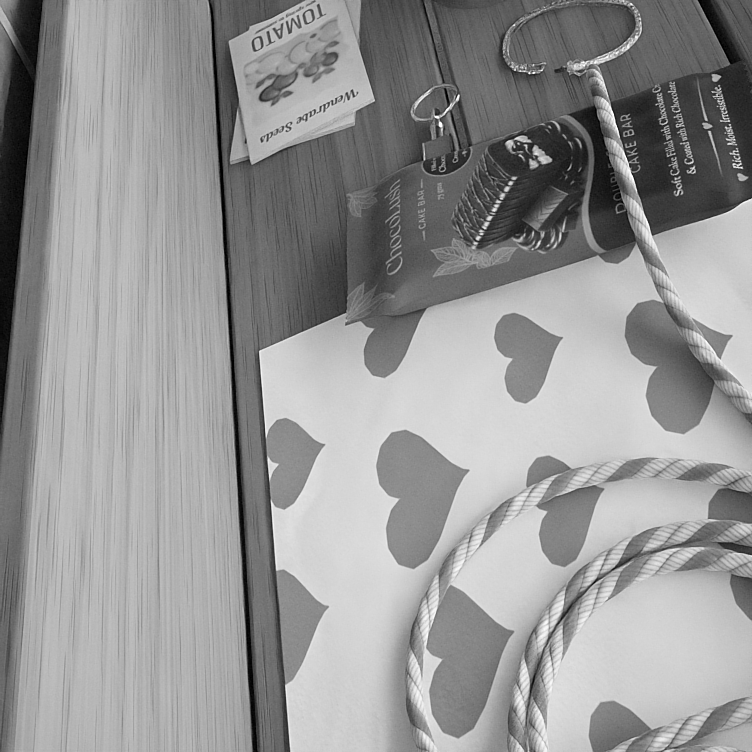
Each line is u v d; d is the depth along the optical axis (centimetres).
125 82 58.1
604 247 55.7
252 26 78.4
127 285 50.1
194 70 72.8
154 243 55.4
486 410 54.0
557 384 53.4
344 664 49.2
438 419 54.7
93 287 46.3
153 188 57.6
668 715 43.3
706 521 46.3
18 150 52.6
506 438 52.7
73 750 34.5
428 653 48.1
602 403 51.9
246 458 57.7
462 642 47.9
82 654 36.7
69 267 44.5
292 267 64.2
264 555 54.0
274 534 54.3
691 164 54.3
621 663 45.0
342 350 59.2
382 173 65.9
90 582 38.7
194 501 50.7
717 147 54.9
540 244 55.7
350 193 63.0
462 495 51.8
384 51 72.1
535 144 58.4
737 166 54.4
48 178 46.0
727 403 49.7
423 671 47.8
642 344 53.0
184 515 49.0
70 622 36.5
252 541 54.7
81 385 42.5
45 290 42.2
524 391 53.8
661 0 65.7
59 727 34.1
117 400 45.4
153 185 57.8
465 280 56.8
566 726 44.4
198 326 58.5
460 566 49.4
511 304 57.0
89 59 53.7
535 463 51.4
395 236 58.5
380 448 54.9
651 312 53.8
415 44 71.4
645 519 48.1
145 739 39.4
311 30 75.3
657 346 52.6
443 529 51.2
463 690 46.7
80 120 50.2
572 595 46.6
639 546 46.8
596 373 53.0
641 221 53.4
